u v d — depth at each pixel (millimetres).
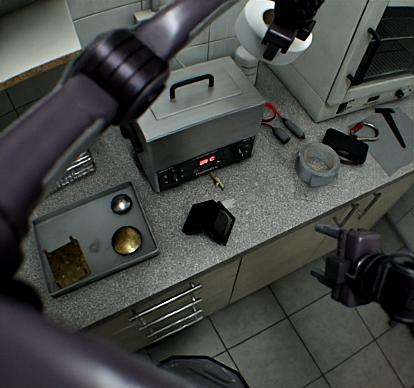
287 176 918
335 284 541
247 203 866
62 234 747
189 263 780
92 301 706
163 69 339
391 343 1727
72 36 513
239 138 809
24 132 234
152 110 671
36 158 238
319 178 884
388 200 1408
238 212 852
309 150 924
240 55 898
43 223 748
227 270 1038
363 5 643
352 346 1690
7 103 731
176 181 793
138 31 339
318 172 884
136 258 735
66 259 724
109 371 110
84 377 106
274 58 656
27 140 234
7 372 100
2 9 514
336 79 846
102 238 762
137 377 112
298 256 1404
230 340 1607
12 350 104
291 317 1701
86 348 113
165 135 660
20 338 106
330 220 1173
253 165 914
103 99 304
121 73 312
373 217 1551
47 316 121
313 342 1668
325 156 943
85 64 300
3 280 166
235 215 847
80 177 817
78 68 307
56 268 713
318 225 600
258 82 1049
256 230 841
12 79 460
